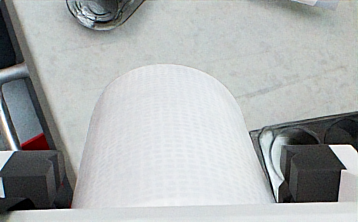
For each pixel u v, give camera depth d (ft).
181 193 0.285
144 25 1.040
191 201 0.282
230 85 1.103
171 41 1.060
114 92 0.442
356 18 1.276
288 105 1.156
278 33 1.172
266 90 1.138
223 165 0.327
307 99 1.179
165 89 0.413
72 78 0.964
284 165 0.375
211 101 0.419
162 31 1.055
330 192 0.344
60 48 0.961
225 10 1.123
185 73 0.454
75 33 0.977
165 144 0.331
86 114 0.968
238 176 0.326
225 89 0.486
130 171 0.310
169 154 0.320
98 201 0.299
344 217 0.210
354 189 0.332
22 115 2.577
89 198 0.310
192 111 0.383
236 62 1.117
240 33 1.131
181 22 1.075
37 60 0.942
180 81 0.433
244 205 0.221
